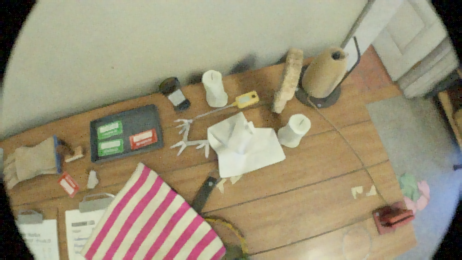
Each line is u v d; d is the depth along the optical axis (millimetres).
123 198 497
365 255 447
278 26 507
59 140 560
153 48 474
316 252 455
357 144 531
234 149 494
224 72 640
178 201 486
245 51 570
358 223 471
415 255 1147
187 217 472
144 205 488
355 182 502
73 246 465
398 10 1278
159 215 487
